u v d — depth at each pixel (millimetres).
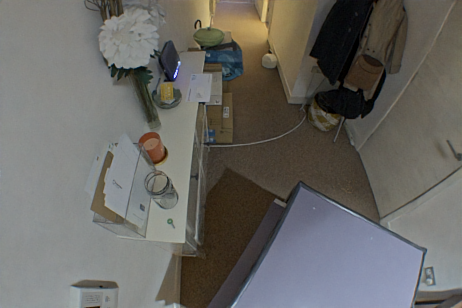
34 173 269
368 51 1207
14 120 219
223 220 1603
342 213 583
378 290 439
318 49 1374
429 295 830
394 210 1414
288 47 2298
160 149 683
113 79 549
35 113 268
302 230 555
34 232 252
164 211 621
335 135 2135
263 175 1840
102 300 384
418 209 1143
